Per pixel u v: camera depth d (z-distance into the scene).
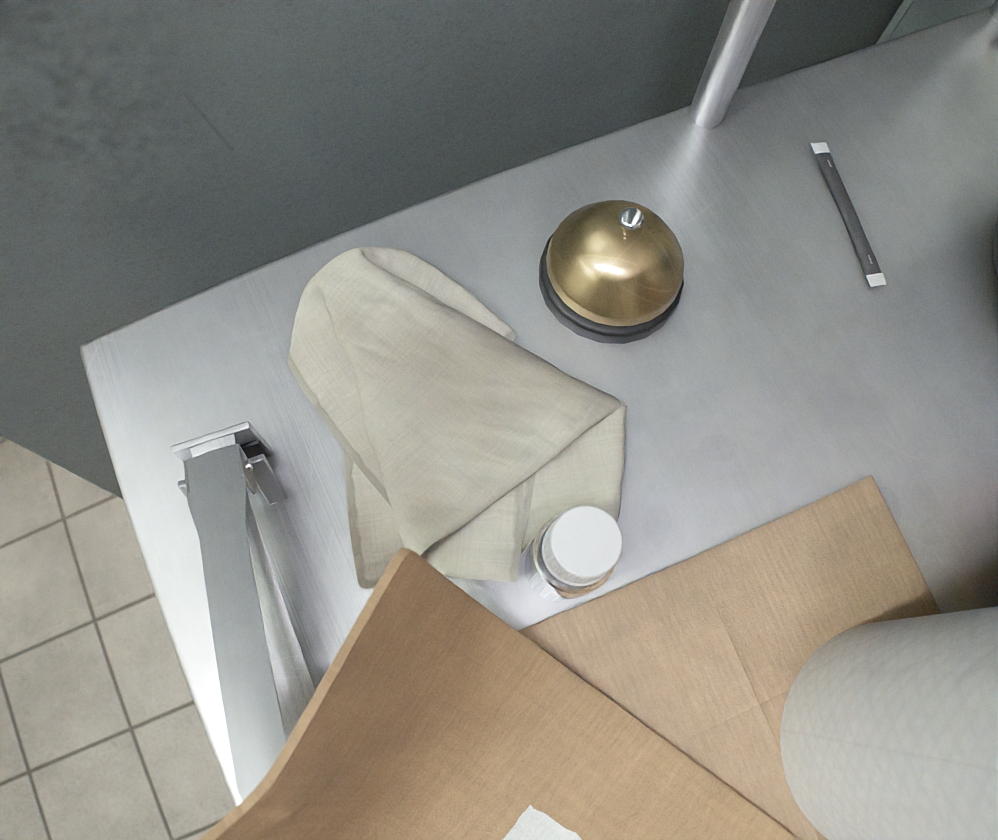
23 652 1.223
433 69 0.489
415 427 0.400
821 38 0.648
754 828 0.343
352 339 0.396
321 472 0.409
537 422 0.403
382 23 0.433
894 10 0.653
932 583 0.391
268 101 0.450
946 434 0.419
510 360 0.410
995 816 0.202
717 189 0.469
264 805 0.242
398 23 0.438
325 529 0.399
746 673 0.372
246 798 0.238
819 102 0.495
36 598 1.253
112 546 1.286
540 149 0.632
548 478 0.406
